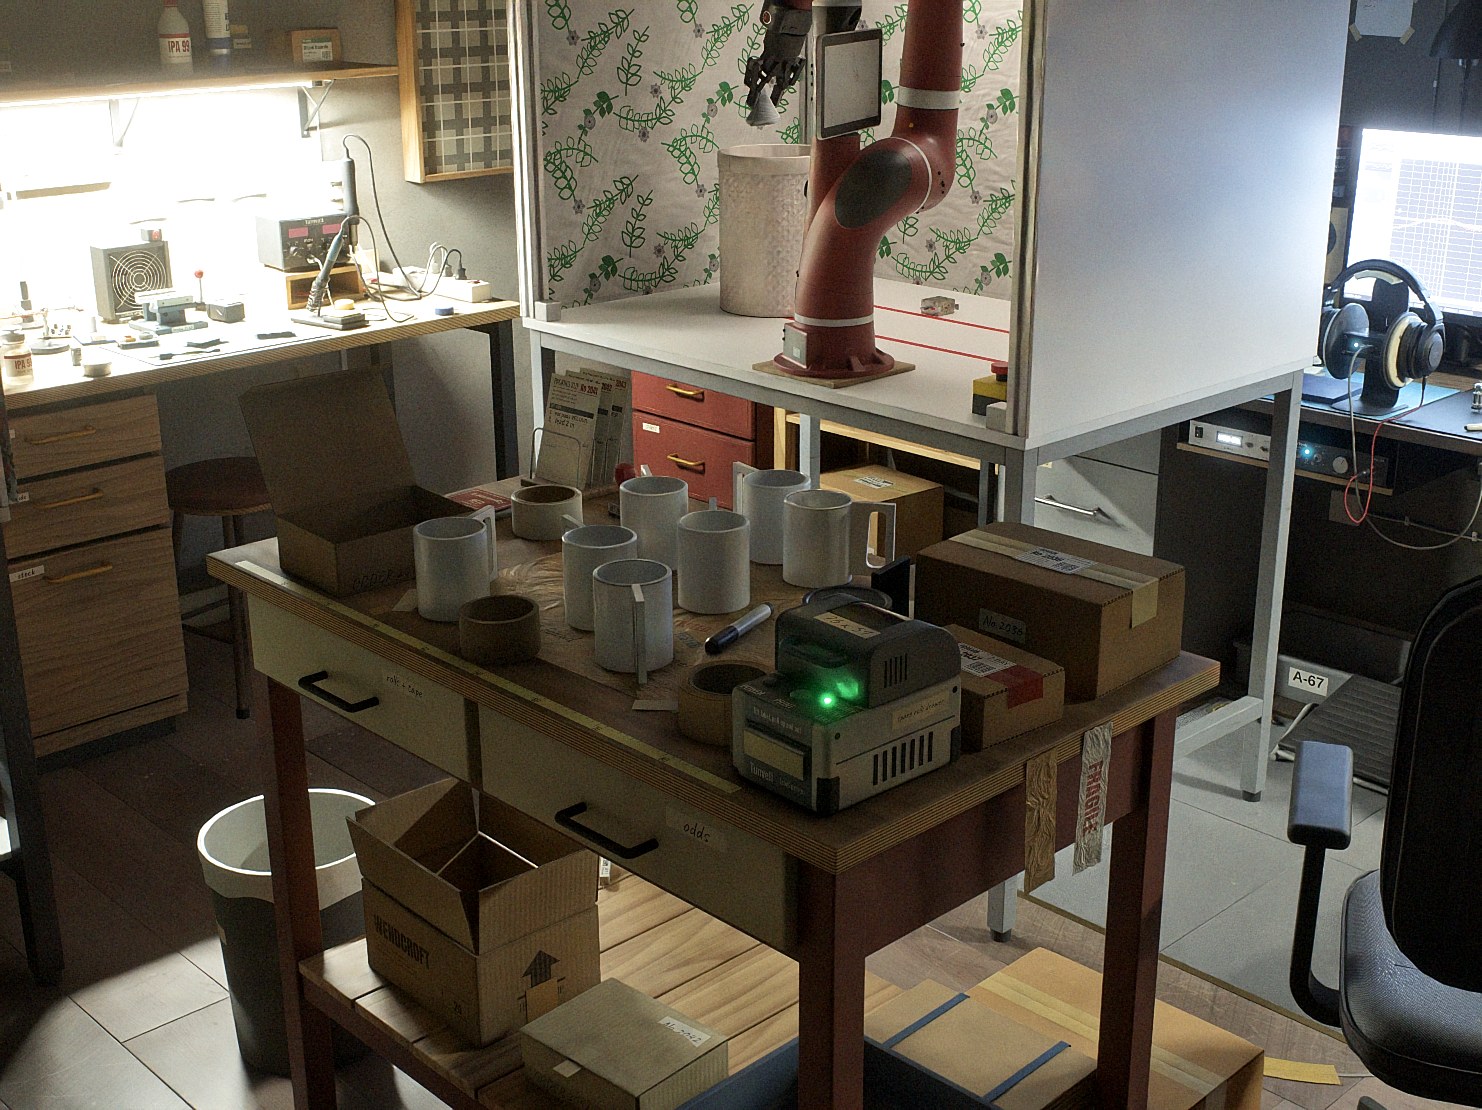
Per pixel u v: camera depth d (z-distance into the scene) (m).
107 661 3.673
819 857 1.592
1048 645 1.896
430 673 1.995
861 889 1.663
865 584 2.204
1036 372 2.733
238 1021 2.734
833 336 3.105
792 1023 2.330
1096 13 2.633
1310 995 2.166
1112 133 2.723
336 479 2.309
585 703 1.872
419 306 4.151
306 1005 2.511
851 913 1.661
